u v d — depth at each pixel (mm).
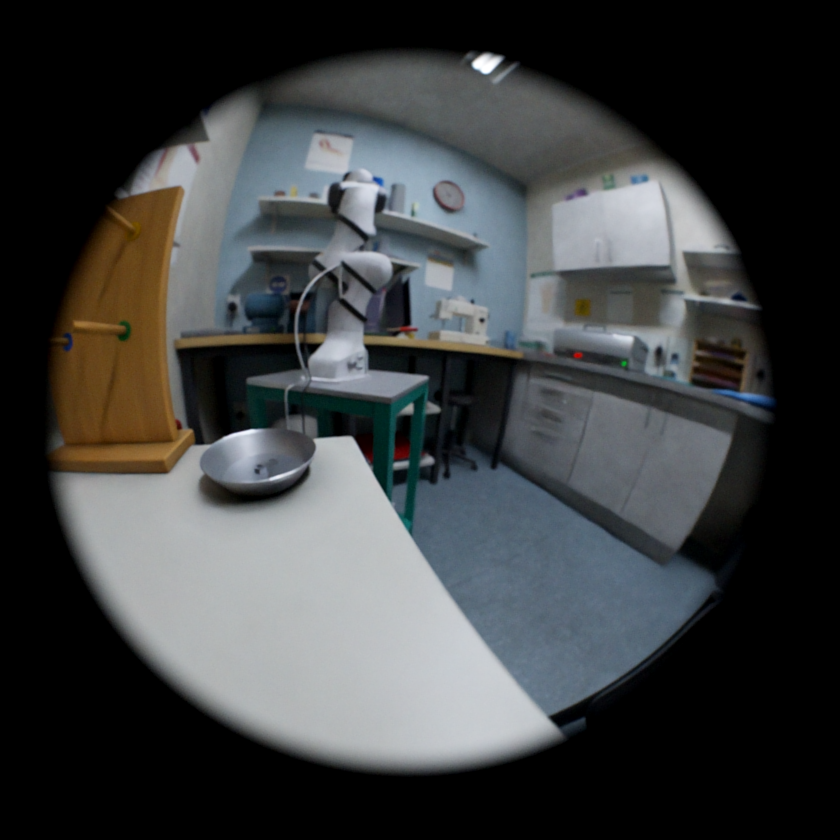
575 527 1099
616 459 990
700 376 755
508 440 1753
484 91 678
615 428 1000
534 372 1499
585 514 1191
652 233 743
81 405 140
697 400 595
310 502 203
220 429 1320
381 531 179
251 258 1144
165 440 218
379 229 1410
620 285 1229
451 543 1039
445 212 1543
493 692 61
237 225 1023
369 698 60
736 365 570
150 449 194
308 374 622
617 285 1251
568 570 819
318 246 1295
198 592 89
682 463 657
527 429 1581
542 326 1970
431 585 131
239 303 1181
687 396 640
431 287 1701
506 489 1512
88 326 96
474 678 70
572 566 837
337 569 137
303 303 1106
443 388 1365
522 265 1989
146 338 178
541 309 1950
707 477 533
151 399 198
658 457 775
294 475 204
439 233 1452
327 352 616
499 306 2007
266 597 104
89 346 133
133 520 114
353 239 591
